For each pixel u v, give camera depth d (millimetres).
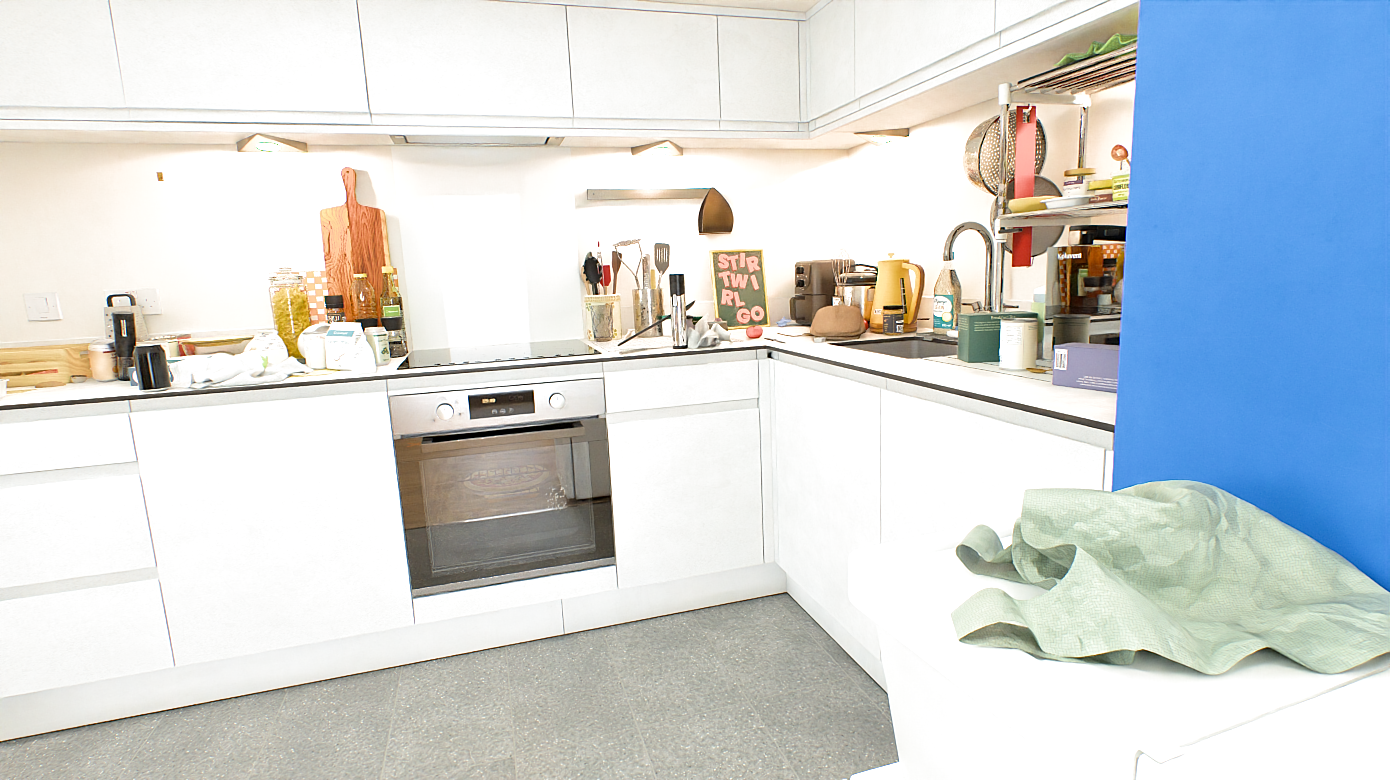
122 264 2245
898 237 2640
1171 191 850
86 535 1764
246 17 1943
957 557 825
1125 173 1442
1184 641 585
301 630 1950
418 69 2091
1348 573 677
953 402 1406
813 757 1651
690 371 2177
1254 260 767
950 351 2128
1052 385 1330
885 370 1601
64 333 2227
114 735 1848
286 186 2349
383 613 2009
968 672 633
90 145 2176
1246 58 756
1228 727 515
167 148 2236
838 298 2595
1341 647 584
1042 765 598
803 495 2096
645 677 2006
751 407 2274
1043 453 1168
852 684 1930
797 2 2329
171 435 1787
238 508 1858
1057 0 1412
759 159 2824
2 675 1755
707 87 2355
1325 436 717
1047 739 553
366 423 1921
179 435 1792
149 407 1777
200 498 1828
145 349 1744
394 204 2454
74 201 2185
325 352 2063
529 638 2228
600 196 2644
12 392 1877
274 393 1857
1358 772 464
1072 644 610
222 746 1785
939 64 1797
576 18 2201
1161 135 856
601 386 2100
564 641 2223
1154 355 891
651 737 1747
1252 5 745
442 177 2480
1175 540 656
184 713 1931
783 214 2890
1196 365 840
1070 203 1508
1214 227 805
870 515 1730
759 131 2457
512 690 1972
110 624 1809
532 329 2650
